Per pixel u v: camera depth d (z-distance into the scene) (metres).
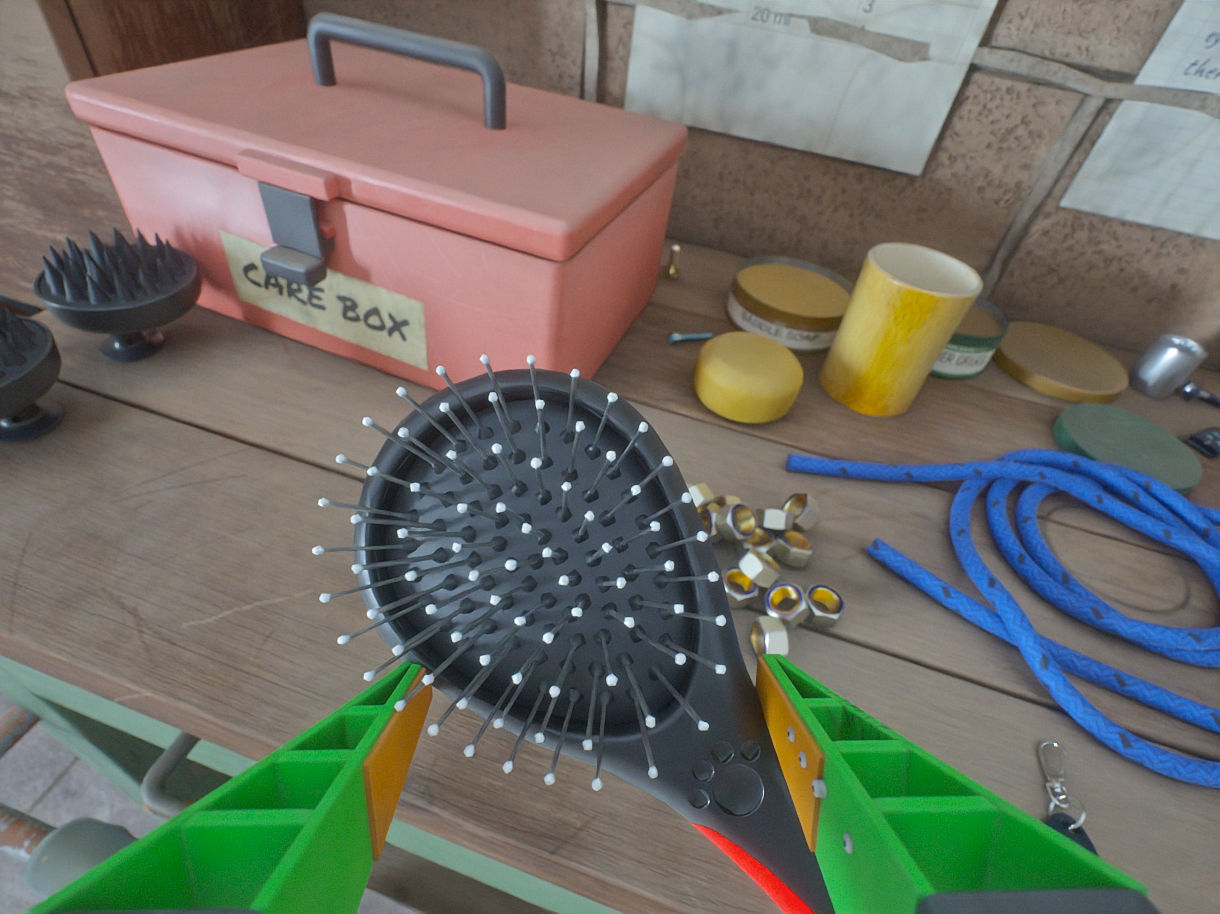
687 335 0.490
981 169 0.523
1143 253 0.526
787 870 0.124
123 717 0.385
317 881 0.082
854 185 0.560
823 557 0.347
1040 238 0.542
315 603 0.291
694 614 0.119
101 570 0.291
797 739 0.110
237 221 0.381
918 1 0.462
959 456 0.428
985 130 0.506
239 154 0.335
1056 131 0.492
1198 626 0.342
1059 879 0.079
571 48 0.559
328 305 0.397
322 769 0.099
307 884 0.079
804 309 0.502
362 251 0.359
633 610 0.130
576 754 0.129
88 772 0.998
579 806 0.241
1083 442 0.435
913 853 0.088
